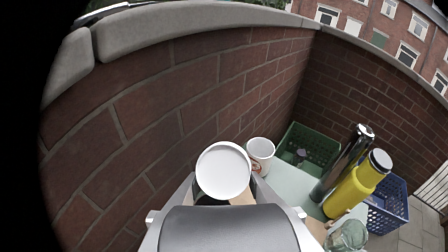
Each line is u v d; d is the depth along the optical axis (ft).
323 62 3.111
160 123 0.811
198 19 0.580
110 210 0.625
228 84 1.240
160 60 0.613
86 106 0.364
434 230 3.030
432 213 3.554
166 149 0.945
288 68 2.355
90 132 0.421
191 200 0.454
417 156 2.930
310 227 1.296
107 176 0.571
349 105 3.372
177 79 0.775
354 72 2.882
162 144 0.893
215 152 0.531
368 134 0.888
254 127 2.263
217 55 0.952
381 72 2.545
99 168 0.513
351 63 2.804
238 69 1.251
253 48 1.269
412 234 3.031
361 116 3.353
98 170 0.509
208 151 0.527
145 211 0.938
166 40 0.576
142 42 0.422
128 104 0.567
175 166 1.101
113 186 0.623
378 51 2.279
